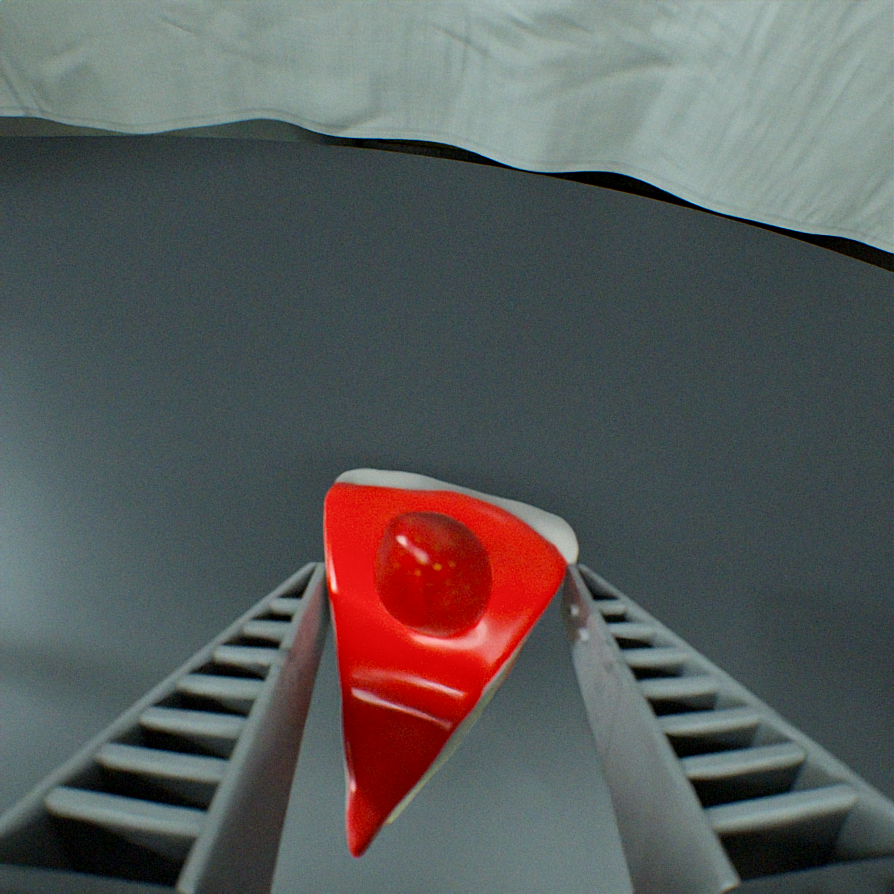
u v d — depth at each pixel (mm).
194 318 389
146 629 315
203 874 56
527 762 305
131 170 438
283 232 419
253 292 399
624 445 377
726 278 434
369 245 419
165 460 352
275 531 342
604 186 1484
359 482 166
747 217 459
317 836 282
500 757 305
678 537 357
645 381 395
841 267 453
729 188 435
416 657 128
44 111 452
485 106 416
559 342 400
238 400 370
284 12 359
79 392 364
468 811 294
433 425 372
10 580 315
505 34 354
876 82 325
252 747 79
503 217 437
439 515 116
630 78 381
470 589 114
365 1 348
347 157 451
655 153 436
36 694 293
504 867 283
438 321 400
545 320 406
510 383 387
